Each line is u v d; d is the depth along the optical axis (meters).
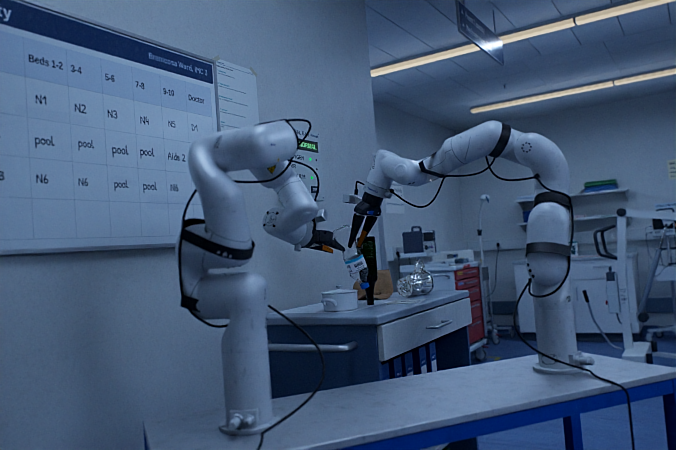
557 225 1.401
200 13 1.850
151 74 1.642
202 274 1.230
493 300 7.347
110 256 1.489
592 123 6.746
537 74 5.266
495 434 3.534
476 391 1.344
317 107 2.381
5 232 1.258
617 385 1.304
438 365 2.251
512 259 7.223
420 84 5.297
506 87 5.636
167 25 1.726
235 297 1.171
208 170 1.153
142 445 1.519
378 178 1.722
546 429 3.553
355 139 2.625
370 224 1.805
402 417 1.185
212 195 1.144
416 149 6.513
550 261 1.403
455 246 7.087
